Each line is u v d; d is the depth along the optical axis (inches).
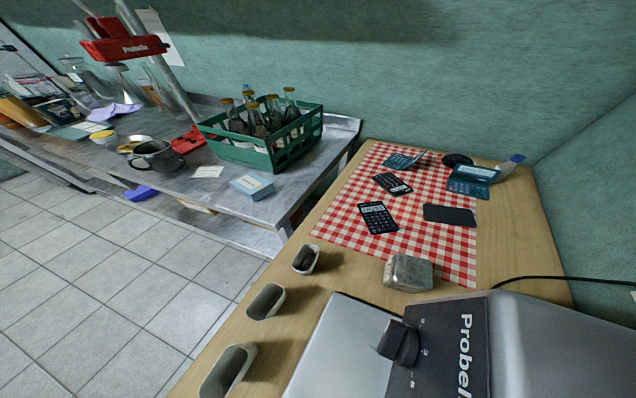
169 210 51.10
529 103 20.65
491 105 22.02
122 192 55.98
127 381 33.28
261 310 13.72
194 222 48.30
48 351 36.17
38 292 43.52
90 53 17.29
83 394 32.19
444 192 22.42
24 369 34.41
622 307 11.94
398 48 20.87
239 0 22.57
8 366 34.70
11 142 44.86
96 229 55.51
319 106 24.34
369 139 31.08
